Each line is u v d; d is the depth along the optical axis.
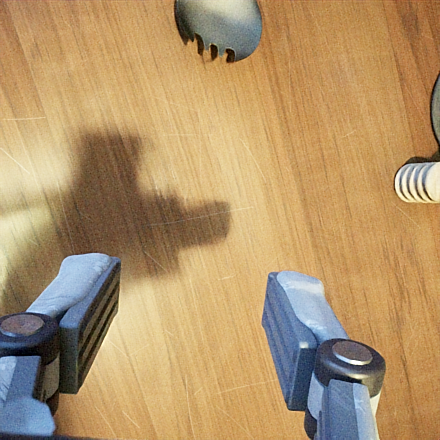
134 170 0.205
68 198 0.198
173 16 0.205
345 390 0.074
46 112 0.192
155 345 0.214
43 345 0.077
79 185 0.198
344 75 0.233
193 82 0.210
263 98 0.221
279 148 0.226
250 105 0.219
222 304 0.223
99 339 0.100
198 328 0.220
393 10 0.239
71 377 0.087
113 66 0.199
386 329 0.253
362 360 0.080
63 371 0.087
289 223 0.230
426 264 0.258
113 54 0.199
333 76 0.232
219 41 0.201
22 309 0.195
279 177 0.227
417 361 0.261
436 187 0.224
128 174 0.204
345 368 0.078
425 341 0.262
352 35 0.233
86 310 0.090
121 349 0.209
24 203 0.192
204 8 0.208
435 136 0.252
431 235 0.257
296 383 0.089
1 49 0.186
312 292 0.109
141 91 0.204
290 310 0.099
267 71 0.221
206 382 0.223
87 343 0.090
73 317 0.086
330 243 0.238
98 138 0.199
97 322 0.098
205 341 0.221
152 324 0.213
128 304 0.209
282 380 0.094
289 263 0.232
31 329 0.078
